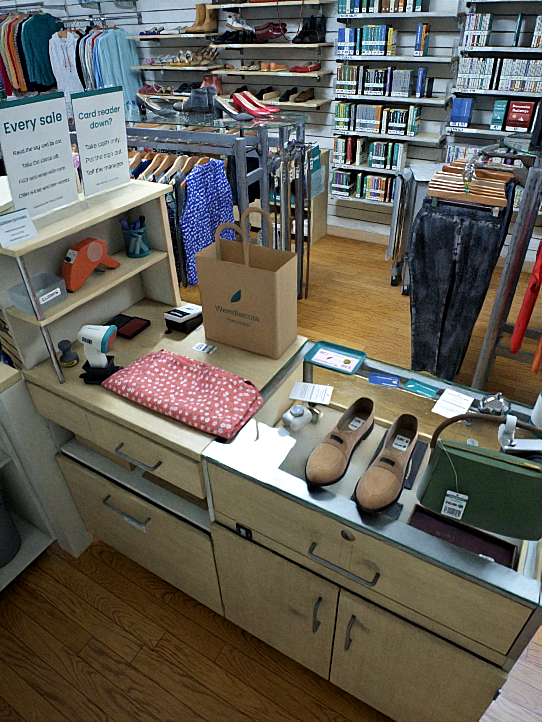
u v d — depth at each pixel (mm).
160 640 1694
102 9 4727
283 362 1490
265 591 1384
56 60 4841
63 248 1480
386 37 3452
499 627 961
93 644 1686
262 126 2562
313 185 3152
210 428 1231
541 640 1651
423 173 3323
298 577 1239
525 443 1086
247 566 1359
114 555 1973
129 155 2750
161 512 1490
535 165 2031
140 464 1293
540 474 899
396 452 1146
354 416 1243
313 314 3505
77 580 1886
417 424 1150
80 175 2794
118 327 1679
